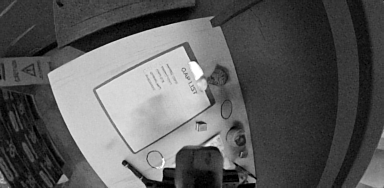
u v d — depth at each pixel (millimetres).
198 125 391
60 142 868
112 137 322
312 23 169
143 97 346
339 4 95
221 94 442
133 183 343
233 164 488
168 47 370
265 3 249
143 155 355
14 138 376
